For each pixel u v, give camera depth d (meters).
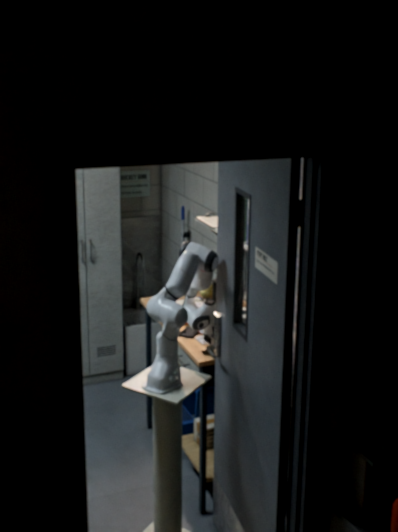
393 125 2.566
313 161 2.506
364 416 2.823
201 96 2.253
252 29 2.267
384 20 2.449
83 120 2.125
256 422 3.140
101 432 4.932
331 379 2.733
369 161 2.563
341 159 2.514
